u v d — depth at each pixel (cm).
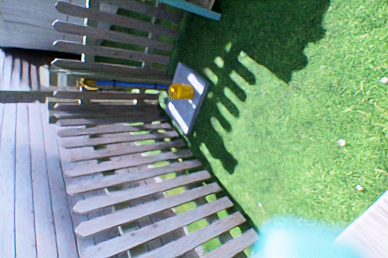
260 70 122.2
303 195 105.6
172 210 208.4
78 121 156.5
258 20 121.4
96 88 144.7
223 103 147.0
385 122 79.0
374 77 81.1
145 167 245.6
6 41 334.0
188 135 181.4
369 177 83.8
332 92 93.2
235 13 134.4
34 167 198.5
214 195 159.0
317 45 97.1
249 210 133.3
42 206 171.1
